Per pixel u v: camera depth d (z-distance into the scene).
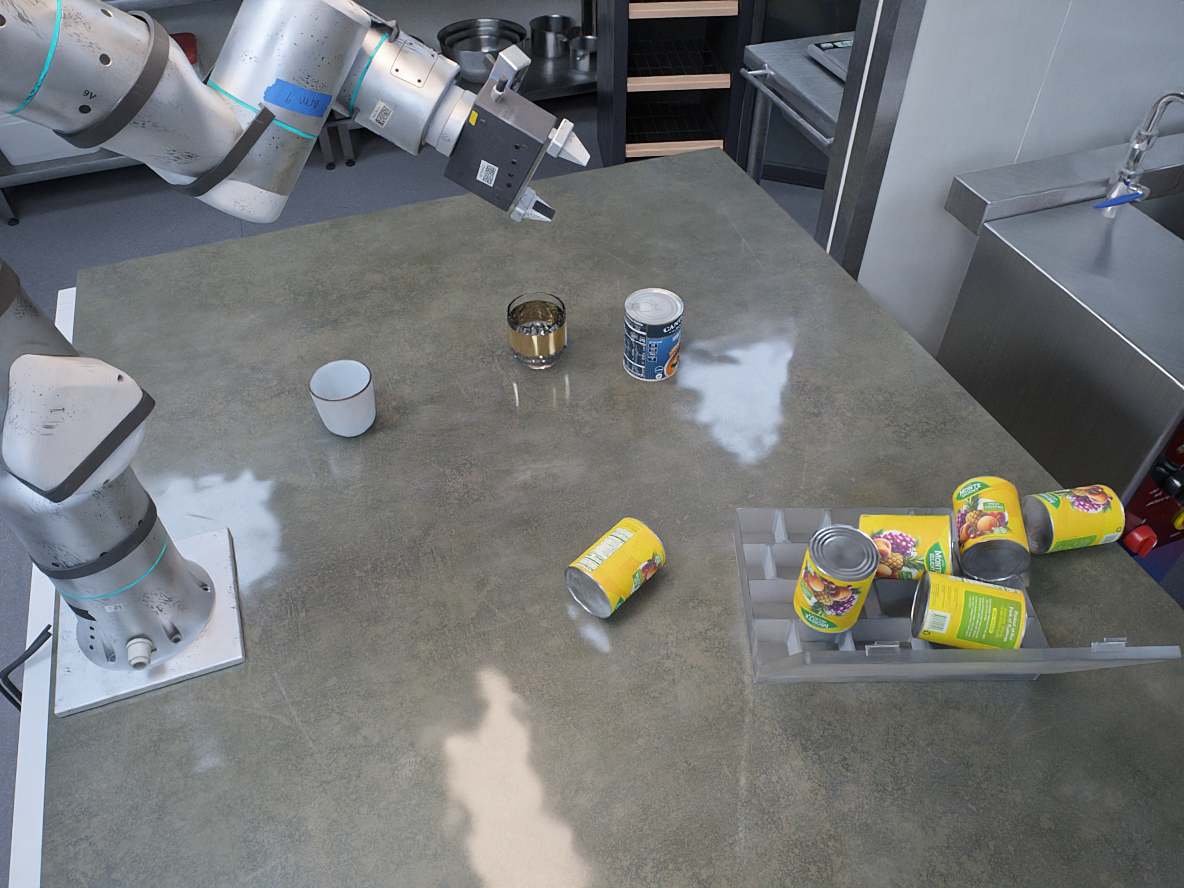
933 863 0.849
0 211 3.082
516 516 1.161
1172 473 1.267
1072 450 1.346
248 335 1.431
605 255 1.595
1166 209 1.890
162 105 0.663
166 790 0.898
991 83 1.486
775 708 0.967
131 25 0.644
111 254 2.996
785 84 1.878
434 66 0.824
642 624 1.044
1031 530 1.110
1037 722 0.954
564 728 0.950
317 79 0.737
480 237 1.638
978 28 1.400
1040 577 1.091
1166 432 1.176
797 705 0.970
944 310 1.862
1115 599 1.068
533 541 1.132
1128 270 1.317
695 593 1.075
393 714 0.961
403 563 1.106
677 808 0.889
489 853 0.857
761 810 0.887
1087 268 1.320
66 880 0.834
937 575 0.946
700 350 1.405
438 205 1.719
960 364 1.553
